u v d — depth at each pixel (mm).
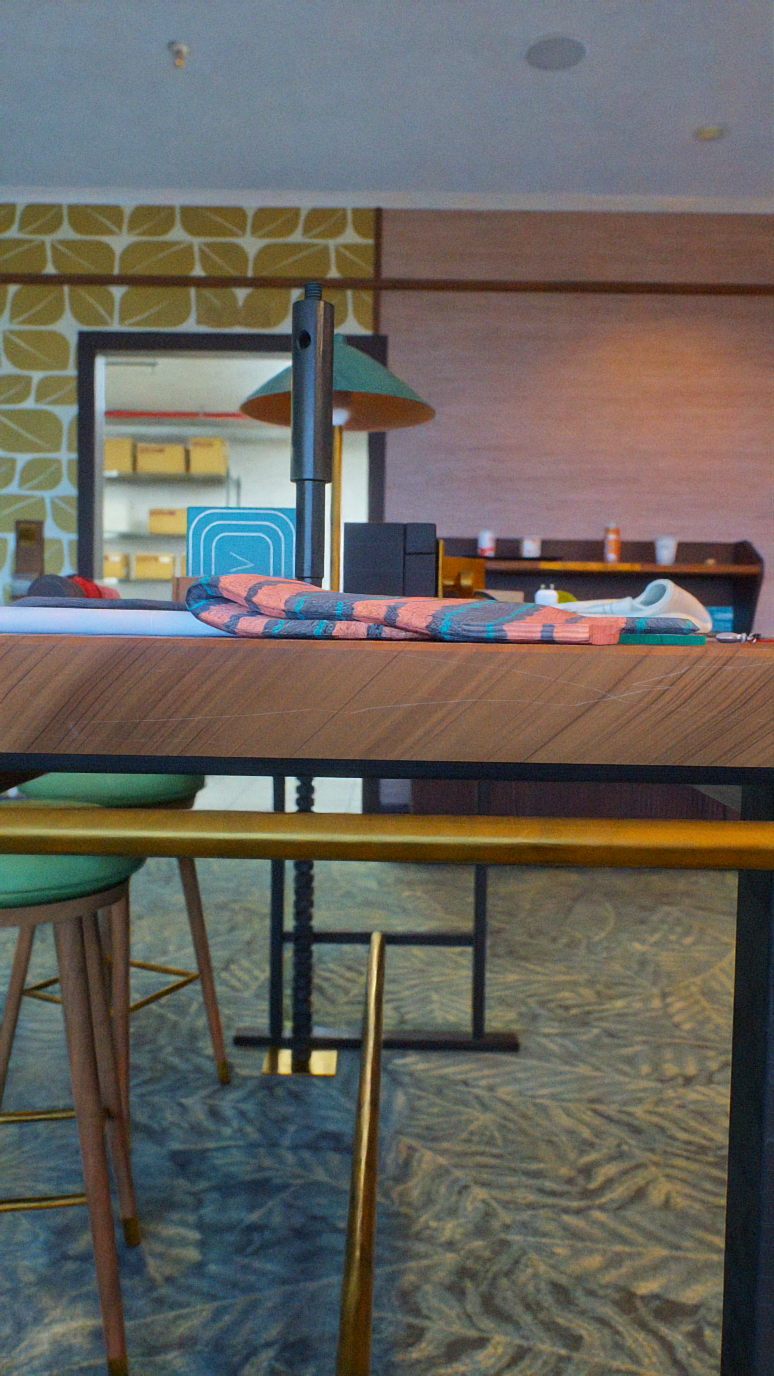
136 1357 1259
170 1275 1419
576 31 3125
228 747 360
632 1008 2465
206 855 292
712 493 4395
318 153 3957
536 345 4370
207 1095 1967
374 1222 1137
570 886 3643
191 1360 1256
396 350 4378
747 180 4124
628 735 353
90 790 1752
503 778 477
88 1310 1344
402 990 2560
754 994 504
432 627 379
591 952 2892
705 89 3443
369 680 345
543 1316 1348
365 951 2865
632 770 476
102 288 4377
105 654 346
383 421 1423
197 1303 1362
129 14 3079
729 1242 534
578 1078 2072
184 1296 1375
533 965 2770
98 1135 1200
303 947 2097
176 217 4359
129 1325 1316
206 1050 2176
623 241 4345
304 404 528
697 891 3604
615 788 3895
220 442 7708
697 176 4096
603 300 4358
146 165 4087
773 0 2955
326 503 8188
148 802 1795
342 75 3397
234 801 5294
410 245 4355
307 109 3623
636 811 3899
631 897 3505
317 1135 1819
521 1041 2254
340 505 1326
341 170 4100
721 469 4389
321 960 2780
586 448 4390
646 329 4362
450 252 4354
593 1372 1248
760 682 344
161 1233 1517
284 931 2200
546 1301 1379
